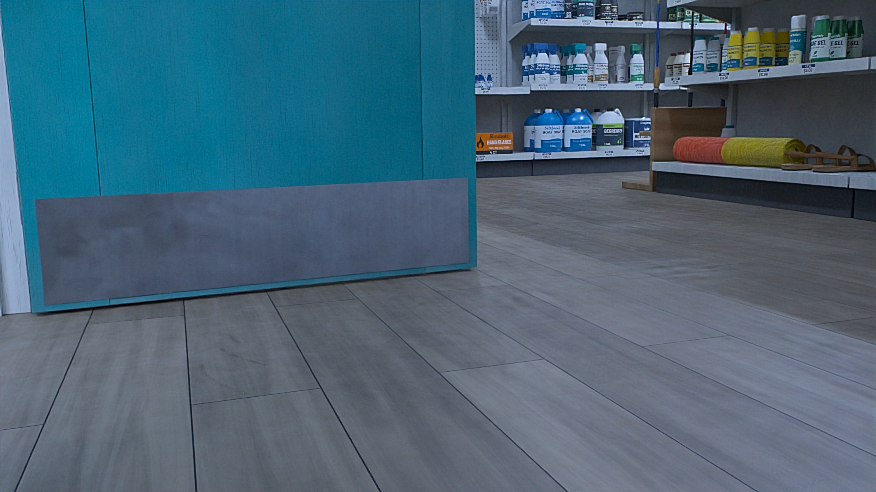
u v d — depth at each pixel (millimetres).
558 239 2030
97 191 1301
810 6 2902
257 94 1389
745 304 1291
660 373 950
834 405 836
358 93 1466
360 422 811
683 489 653
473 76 1559
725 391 884
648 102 4964
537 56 4359
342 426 801
